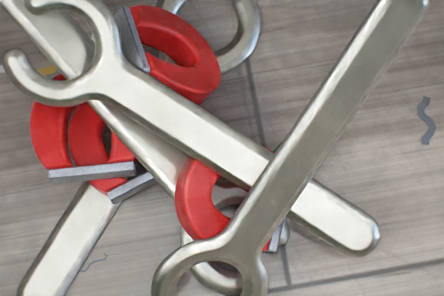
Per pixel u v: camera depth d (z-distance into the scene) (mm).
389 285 492
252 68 514
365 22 422
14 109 511
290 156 444
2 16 521
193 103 459
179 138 459
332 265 494
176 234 498
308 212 462
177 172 476
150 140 472
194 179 463
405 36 426
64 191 502
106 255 495
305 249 495
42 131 476
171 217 499
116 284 493
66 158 474
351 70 429
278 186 450
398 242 496
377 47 426
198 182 464
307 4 520
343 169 503
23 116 510
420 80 512
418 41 516
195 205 463
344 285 492
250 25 514
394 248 495
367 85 433
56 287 489
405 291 491
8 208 501
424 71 513
